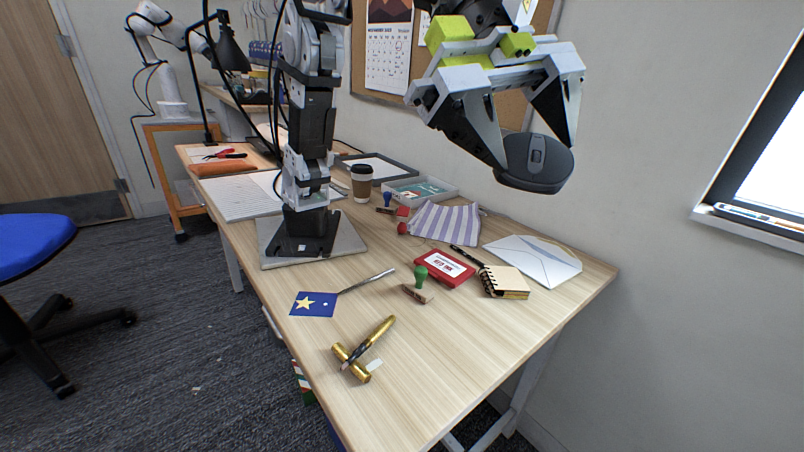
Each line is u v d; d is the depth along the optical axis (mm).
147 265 1731
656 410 739
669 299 661
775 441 588
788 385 555
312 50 440
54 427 988
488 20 245
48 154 1764
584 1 641
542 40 275
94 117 1840
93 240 1892
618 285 733
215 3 1949
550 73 278
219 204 789
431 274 600
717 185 605
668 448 740
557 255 736
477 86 223
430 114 236
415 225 798
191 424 1032
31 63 1592
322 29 447
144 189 2123
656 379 721
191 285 1621
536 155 244
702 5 517
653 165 623
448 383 411
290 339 451
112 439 973
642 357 733
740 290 571
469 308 545
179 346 1291
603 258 743
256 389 1159
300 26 425
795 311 525
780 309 538
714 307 606
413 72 1053
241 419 1061
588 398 871
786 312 534
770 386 573
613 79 637
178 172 2206
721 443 655
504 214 868
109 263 1717
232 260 1497
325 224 677
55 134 1748
